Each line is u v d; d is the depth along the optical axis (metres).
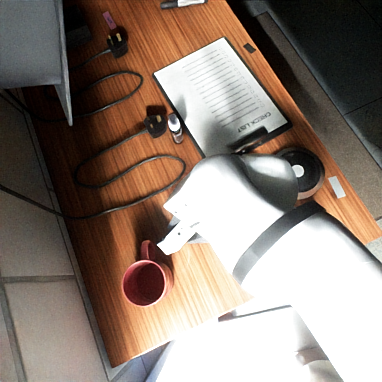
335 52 1.740
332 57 1.732
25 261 0.459
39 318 0.429
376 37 1.744
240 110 0.674
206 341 1.355
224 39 0.736
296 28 1.815
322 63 1.726
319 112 1.631
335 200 0.600
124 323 0.568
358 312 0.188
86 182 0.661
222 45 0.731
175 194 0.394
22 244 0.472
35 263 0.483
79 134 0.699
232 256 0.233
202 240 0.483
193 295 0.572
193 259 0.591
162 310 0.569
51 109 0.727
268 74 0.700
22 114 0.718
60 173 0.674
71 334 0.491
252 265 0.214
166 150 0.667
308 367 0.533
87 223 0.633
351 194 0.600
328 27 1.795
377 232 0.575
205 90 0.698
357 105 1.629
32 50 0.162
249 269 0.216
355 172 1.516
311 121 1.620
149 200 0.636
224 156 0.295
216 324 1.372
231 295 0.565
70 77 0.750
